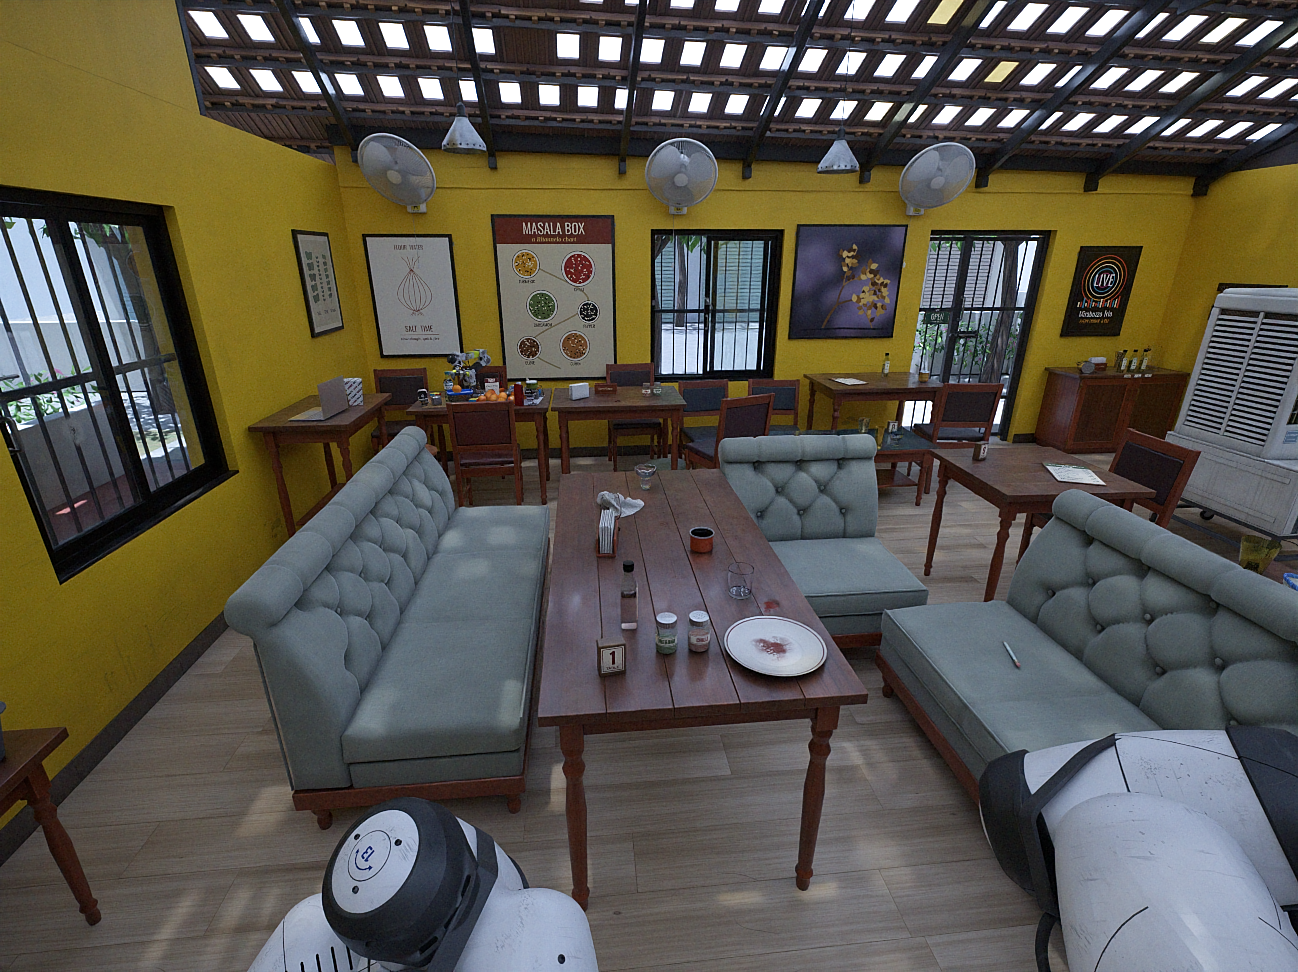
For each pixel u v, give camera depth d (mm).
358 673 1981
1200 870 319
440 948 423
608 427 5418
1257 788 373
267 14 3619
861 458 3092
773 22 3784
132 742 2345
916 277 5418
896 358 5660
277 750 2306
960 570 3620
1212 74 4267
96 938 1669
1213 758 397
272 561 1819
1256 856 367
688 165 4532
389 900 427
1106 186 5308
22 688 1962
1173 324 5677
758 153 4862
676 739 2355
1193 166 5234
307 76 4092
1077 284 5565
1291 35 3789
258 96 4251
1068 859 362
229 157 3243
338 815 2036
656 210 5016
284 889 1798
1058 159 5105
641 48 3934
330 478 4142
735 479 3013
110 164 2413
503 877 519
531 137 4667
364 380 5112
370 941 428
